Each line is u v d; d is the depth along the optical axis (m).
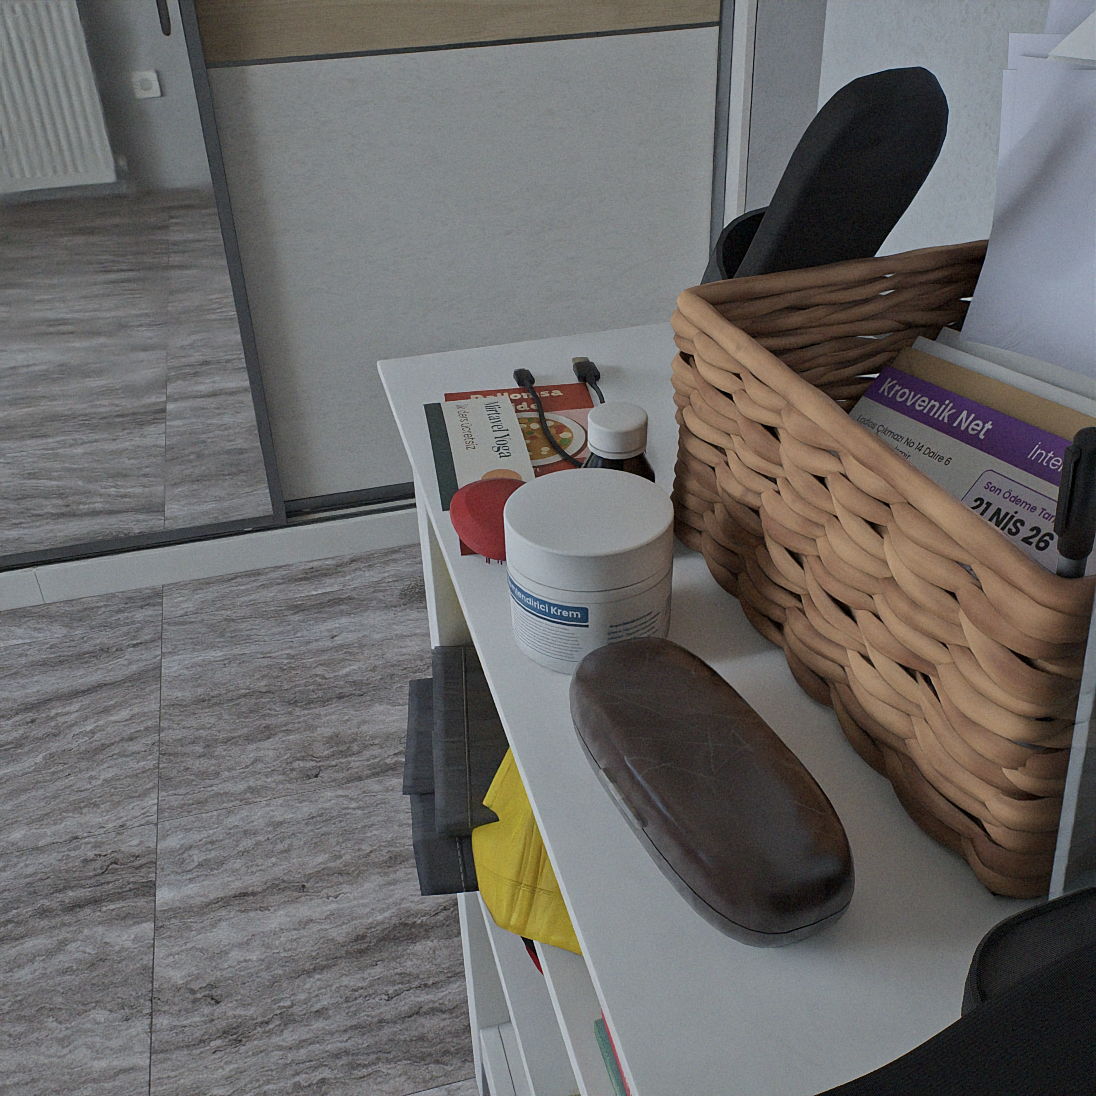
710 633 0.587
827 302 0.627
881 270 0.624
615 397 0.818
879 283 0.628
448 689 0.894
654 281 2.183
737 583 0.598
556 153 2.019
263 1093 1.326
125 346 1.963
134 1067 1.360
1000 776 0.417
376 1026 1.391
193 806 1.704
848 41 0.893
